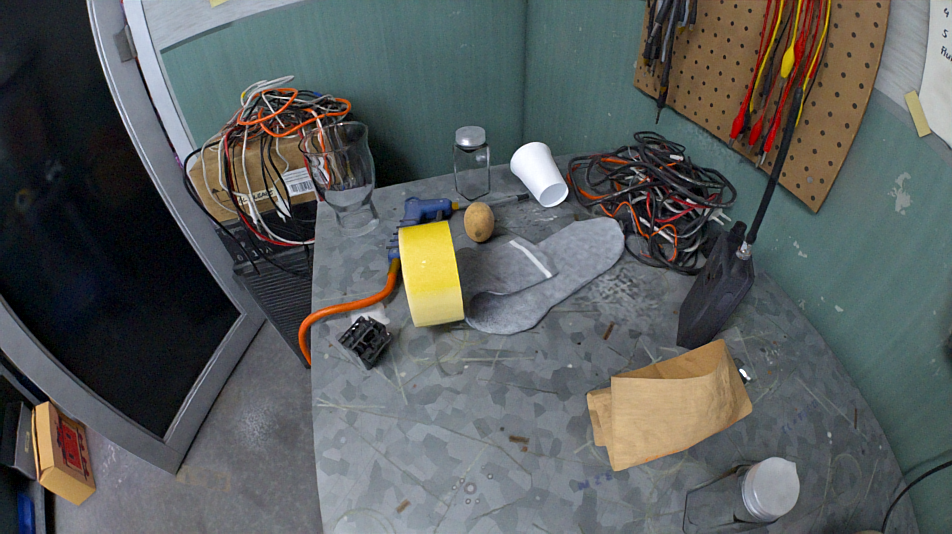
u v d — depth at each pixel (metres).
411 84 0.983
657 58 0.480
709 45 0.395
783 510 0.143
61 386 0.512
